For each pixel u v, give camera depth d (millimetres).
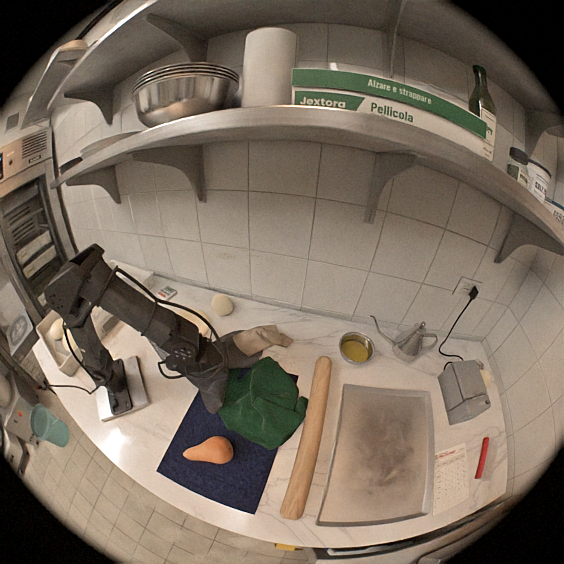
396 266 565
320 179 490
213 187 579
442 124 170
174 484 242
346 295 680
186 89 224
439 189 395
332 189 497
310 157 462
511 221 322
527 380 243
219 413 415
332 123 184
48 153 530
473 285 489
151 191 640
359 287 647
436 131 182
